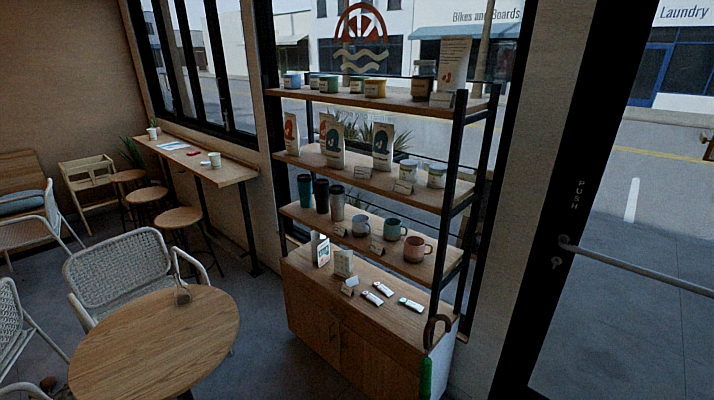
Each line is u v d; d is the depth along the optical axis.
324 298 1.653
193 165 2.476
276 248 2.614
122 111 3.657
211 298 1.414
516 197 1.162
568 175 1.076
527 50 1.008
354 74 1.424
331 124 1.329
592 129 1.001
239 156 2.542
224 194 2.995
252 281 2.649
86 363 1.105
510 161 1.136
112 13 3.334
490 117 1.070
